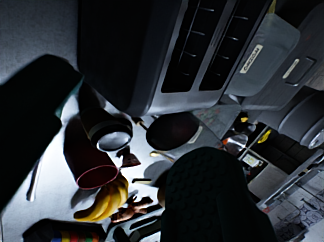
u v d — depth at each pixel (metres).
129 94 0.219
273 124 2.117
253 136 3.417
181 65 0.245
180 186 0.074
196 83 0.236
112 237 0.883
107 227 0.837
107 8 0.215
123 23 0.198
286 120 1.956
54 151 0.429
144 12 0.171
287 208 3.380
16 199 0.471
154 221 1.017
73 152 0.416
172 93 0.228
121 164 0.526
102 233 0.778
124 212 0.714
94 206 0.522
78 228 0.711
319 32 0.492
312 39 0.498
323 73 3.078
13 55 0.280
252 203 0.059
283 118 1.964
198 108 0.283
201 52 0.216
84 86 0.363
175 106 0.248
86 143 0.434
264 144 3.364
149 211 0.902
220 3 0.187
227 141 0.761
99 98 0.395
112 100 0.253
